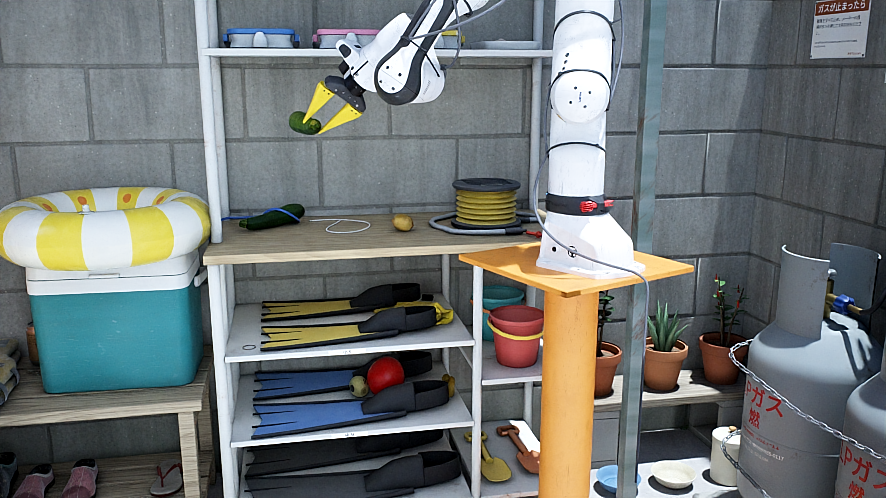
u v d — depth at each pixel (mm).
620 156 2399
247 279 2261
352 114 1744
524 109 2310
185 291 1914
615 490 2219
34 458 2251
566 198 1523
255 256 1796
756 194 2517
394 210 2296
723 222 2521
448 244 1891
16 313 2152
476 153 2307
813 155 2229
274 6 2104
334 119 1753
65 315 1865
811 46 2211
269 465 2218
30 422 1805
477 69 2251
